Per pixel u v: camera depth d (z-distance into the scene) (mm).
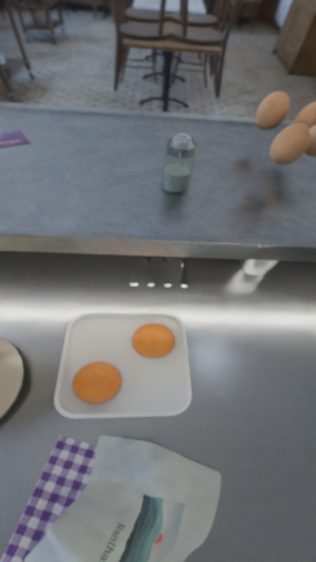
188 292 503
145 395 391
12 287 486
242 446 363
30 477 330
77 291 489
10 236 305
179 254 339
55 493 322
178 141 299
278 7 5183
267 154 445
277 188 391
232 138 469
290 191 389
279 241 322
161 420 376
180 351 430
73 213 334
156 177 388
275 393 406
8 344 393
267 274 540
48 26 3815
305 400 403
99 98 2930
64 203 344
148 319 461
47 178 371
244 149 450
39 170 381
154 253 338
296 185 399
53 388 391
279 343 454
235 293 508
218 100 3094
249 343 451
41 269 513
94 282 503
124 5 2093
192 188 379
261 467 351
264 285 524
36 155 402
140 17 2131
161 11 1761
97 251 334
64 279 503
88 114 481
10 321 447
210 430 372
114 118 484
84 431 362
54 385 394
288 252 333
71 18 4758
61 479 330
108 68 3465
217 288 513
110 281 507
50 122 462
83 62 3535
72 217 330
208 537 309
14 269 509
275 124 389
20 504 315
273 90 3376
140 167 401
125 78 3305
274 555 303
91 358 417
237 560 299
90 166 394
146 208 348
